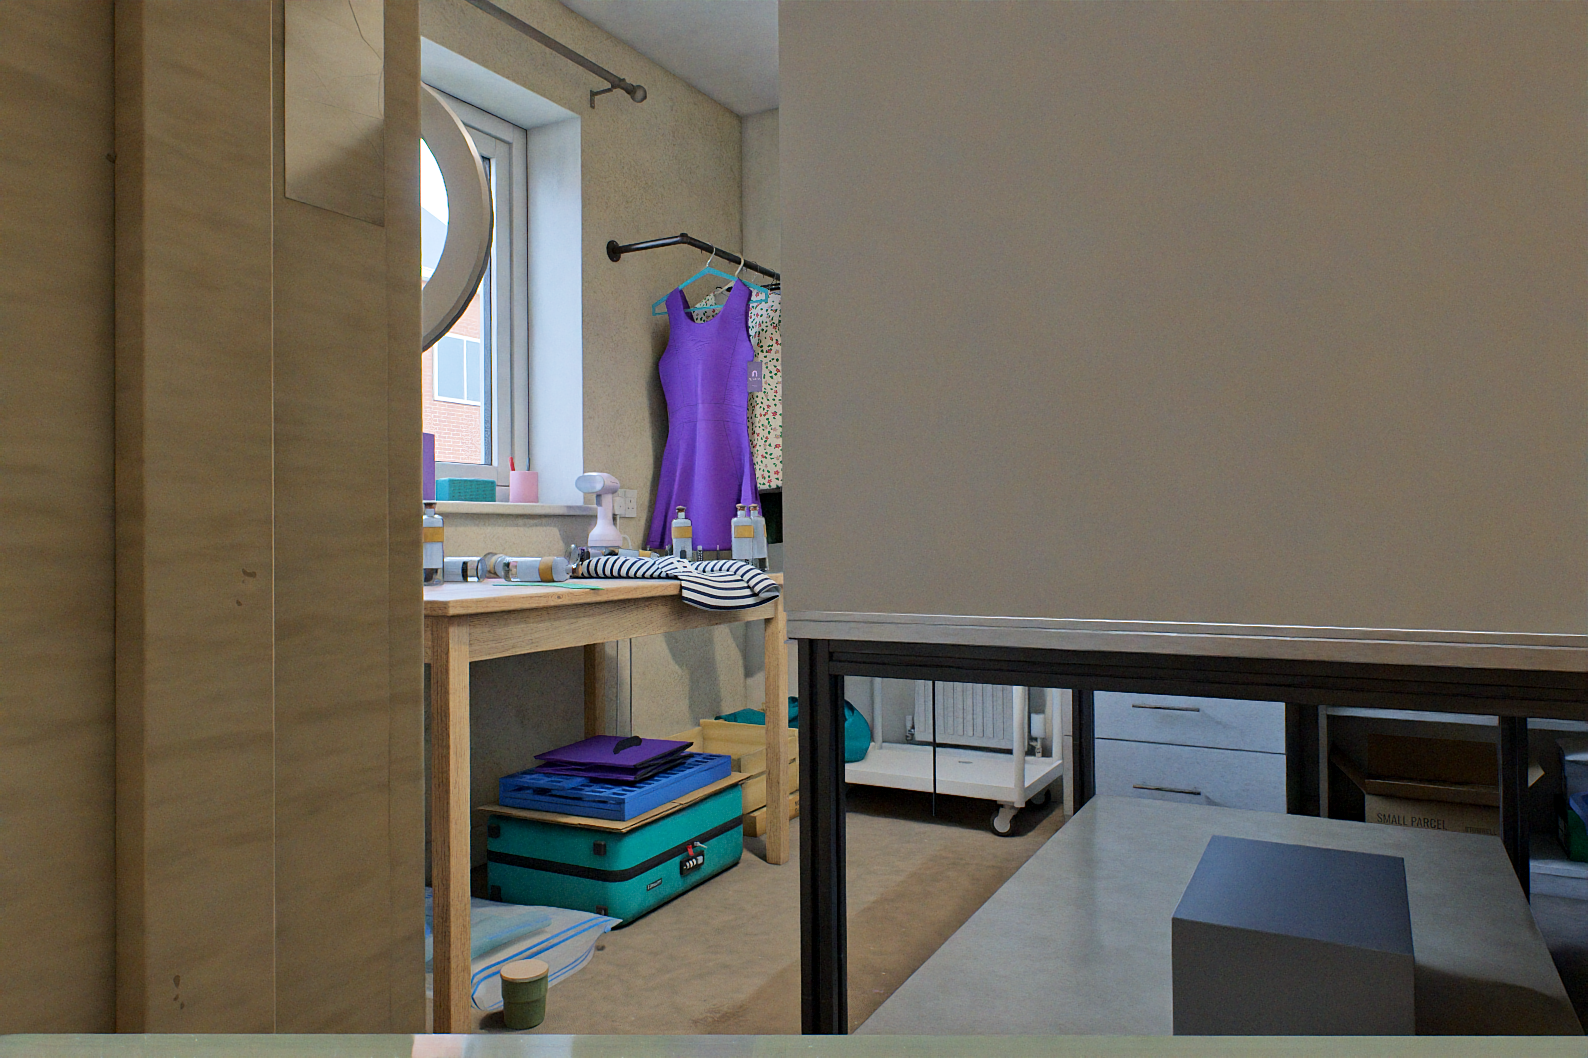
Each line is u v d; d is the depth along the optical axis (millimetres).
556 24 3063
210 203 237
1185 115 1066
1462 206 953
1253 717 2677
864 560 1230
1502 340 938
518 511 2840
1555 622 919
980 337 1166
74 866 221
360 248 285
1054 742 3245
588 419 3162
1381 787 2572
